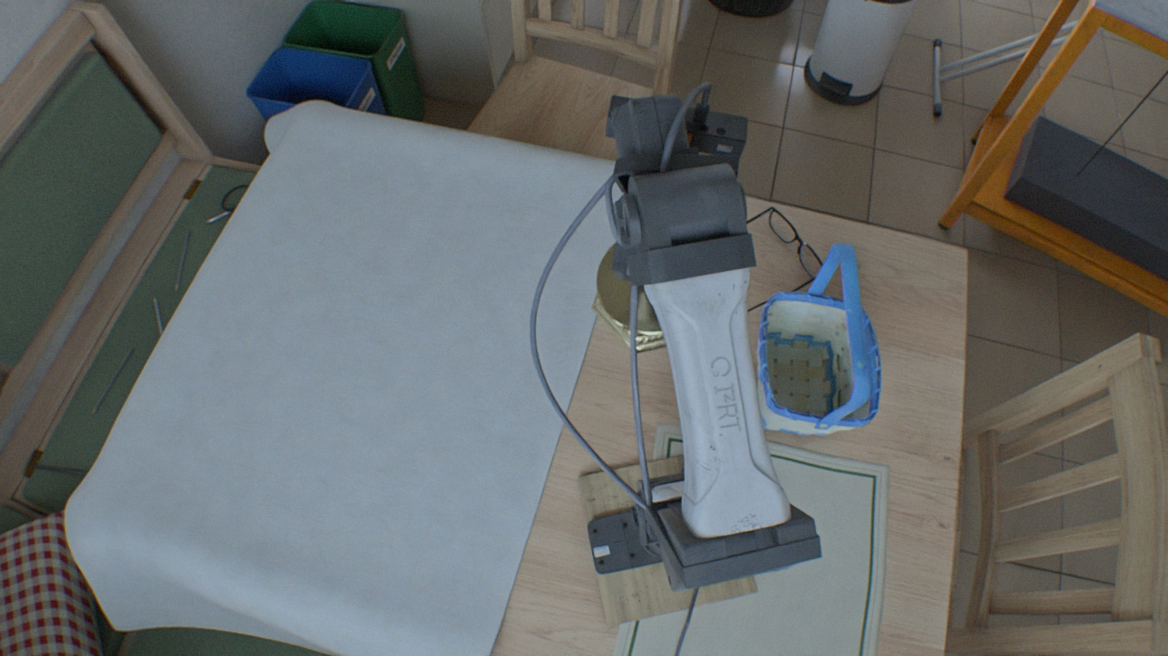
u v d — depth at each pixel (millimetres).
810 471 902
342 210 1105
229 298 1029
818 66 2174
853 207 2000
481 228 1083
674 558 437
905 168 2065
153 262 1409
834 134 2128
